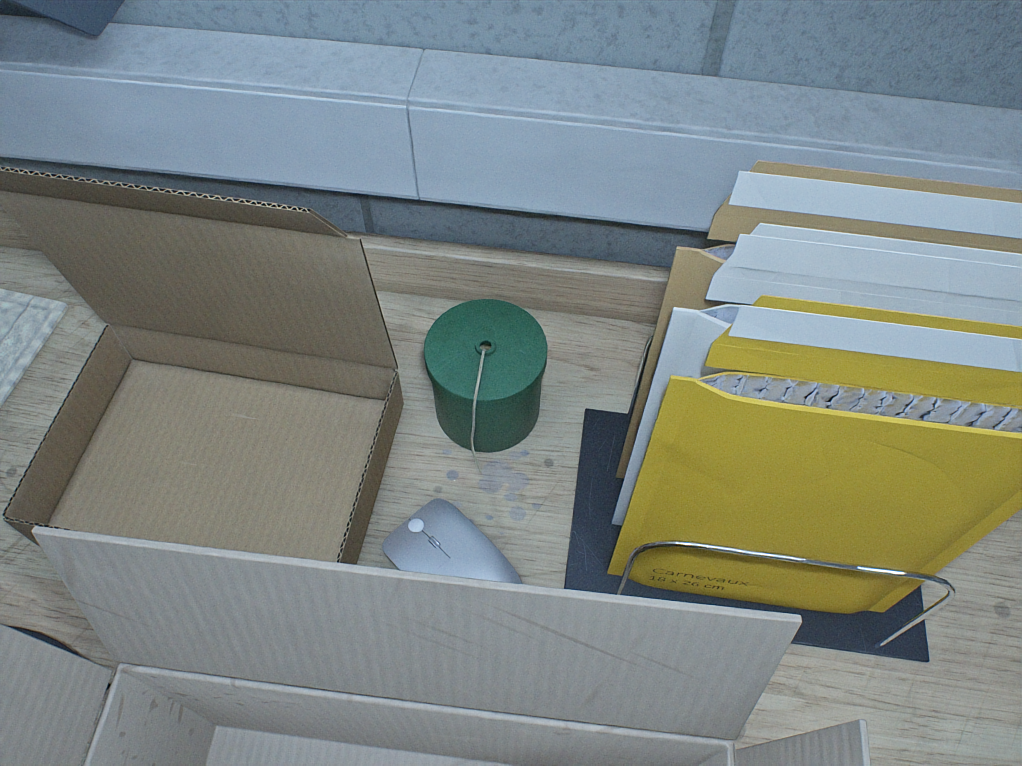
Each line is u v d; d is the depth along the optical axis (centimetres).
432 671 36.4
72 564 33.6
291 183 58.8
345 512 61.8
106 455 64.4
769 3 47.4
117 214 50.0
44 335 70.7
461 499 62.7
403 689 38.0
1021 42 46.8
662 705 36.2
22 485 57.6
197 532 60.9
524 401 60.1
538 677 35.6
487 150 53.1
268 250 50.5
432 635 34.1
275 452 64.5
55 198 49.7
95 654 56.3
